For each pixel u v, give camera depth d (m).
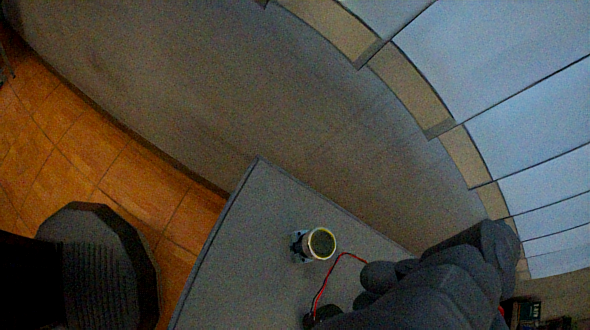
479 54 0.123
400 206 0.503
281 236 0.197
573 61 0.058
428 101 0.185
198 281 0.147
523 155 0.174
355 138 0.372
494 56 0.115
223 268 0.161
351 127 0.353
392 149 0.362
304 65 0.275
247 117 0.411
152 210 0.698
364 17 0.138
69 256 0.304
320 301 0.198
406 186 0.433
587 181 0.130
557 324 0.496
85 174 0.535
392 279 0.090
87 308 0.297
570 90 0.087
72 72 0.368
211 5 0.203
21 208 0.260
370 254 0.249
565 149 0.126
